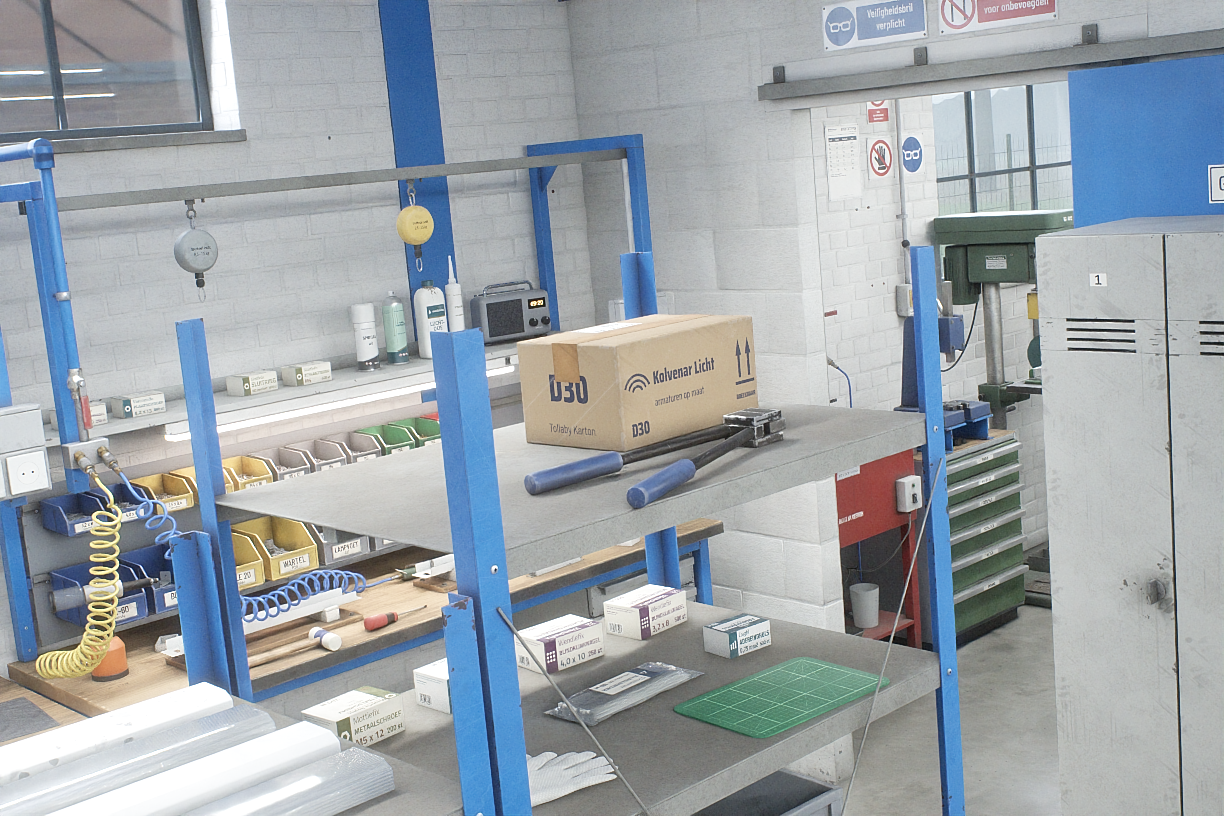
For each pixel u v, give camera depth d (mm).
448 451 1612
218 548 2027
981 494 6106
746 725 2031
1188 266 3202
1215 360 3195
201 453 2015
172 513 4227
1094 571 3489
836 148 6239
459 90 4921
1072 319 3577
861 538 5560
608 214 5241
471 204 4979
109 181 4133
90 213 4102
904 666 2208
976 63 4032
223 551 2071
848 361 6376
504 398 5007
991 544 6169
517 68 5081
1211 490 3250
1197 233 3182
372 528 1786
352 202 4669
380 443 4526
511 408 5040
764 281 4779
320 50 4561
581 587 4464
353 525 1810
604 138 4799
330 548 4311
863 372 6455
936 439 2169
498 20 5014
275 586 4500
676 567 2633
